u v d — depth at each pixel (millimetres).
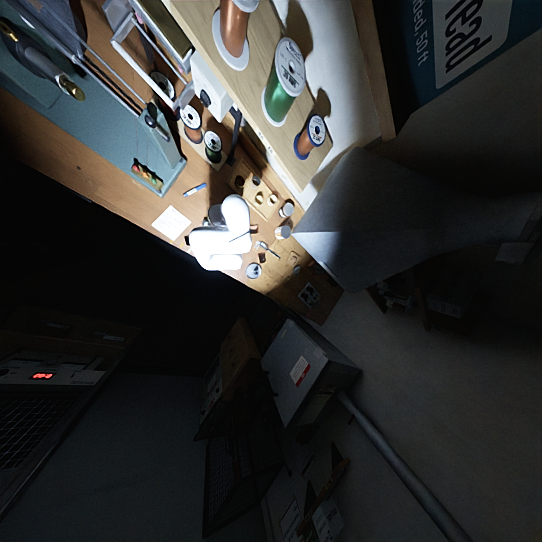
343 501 808
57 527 653
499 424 602
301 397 746
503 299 606
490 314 736
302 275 1117
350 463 861
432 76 163
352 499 788
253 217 797
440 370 787
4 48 294
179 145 569
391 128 205
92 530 689
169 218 618
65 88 344
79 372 799
